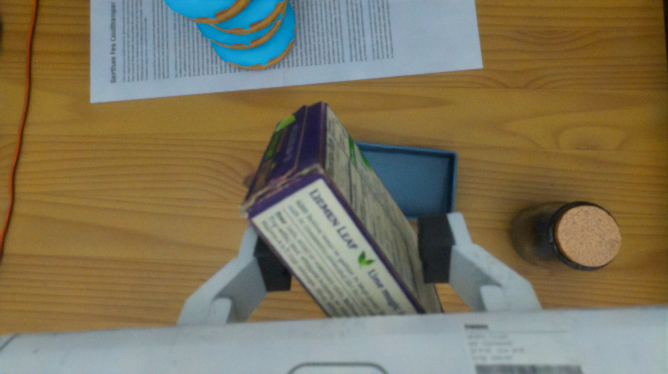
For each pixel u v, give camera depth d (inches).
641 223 17.30
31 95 19.49
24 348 4.06
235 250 18.01
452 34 18.82
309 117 6.13
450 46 18.74
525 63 18.48
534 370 3.37
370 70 18.79
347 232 4.59
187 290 17.88
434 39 18.83
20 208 18.77
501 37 18.70
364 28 19.08
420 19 18.99
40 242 18.51
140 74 19.33
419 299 5.16
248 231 5.65
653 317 3.67
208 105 18.98
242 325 4.05
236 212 18.24
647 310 3.75
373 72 18.77
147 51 19.47
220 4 13.78
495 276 4.56
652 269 17.03
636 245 17.19
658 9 18.50
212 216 18.27
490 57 18.60
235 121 18.81
